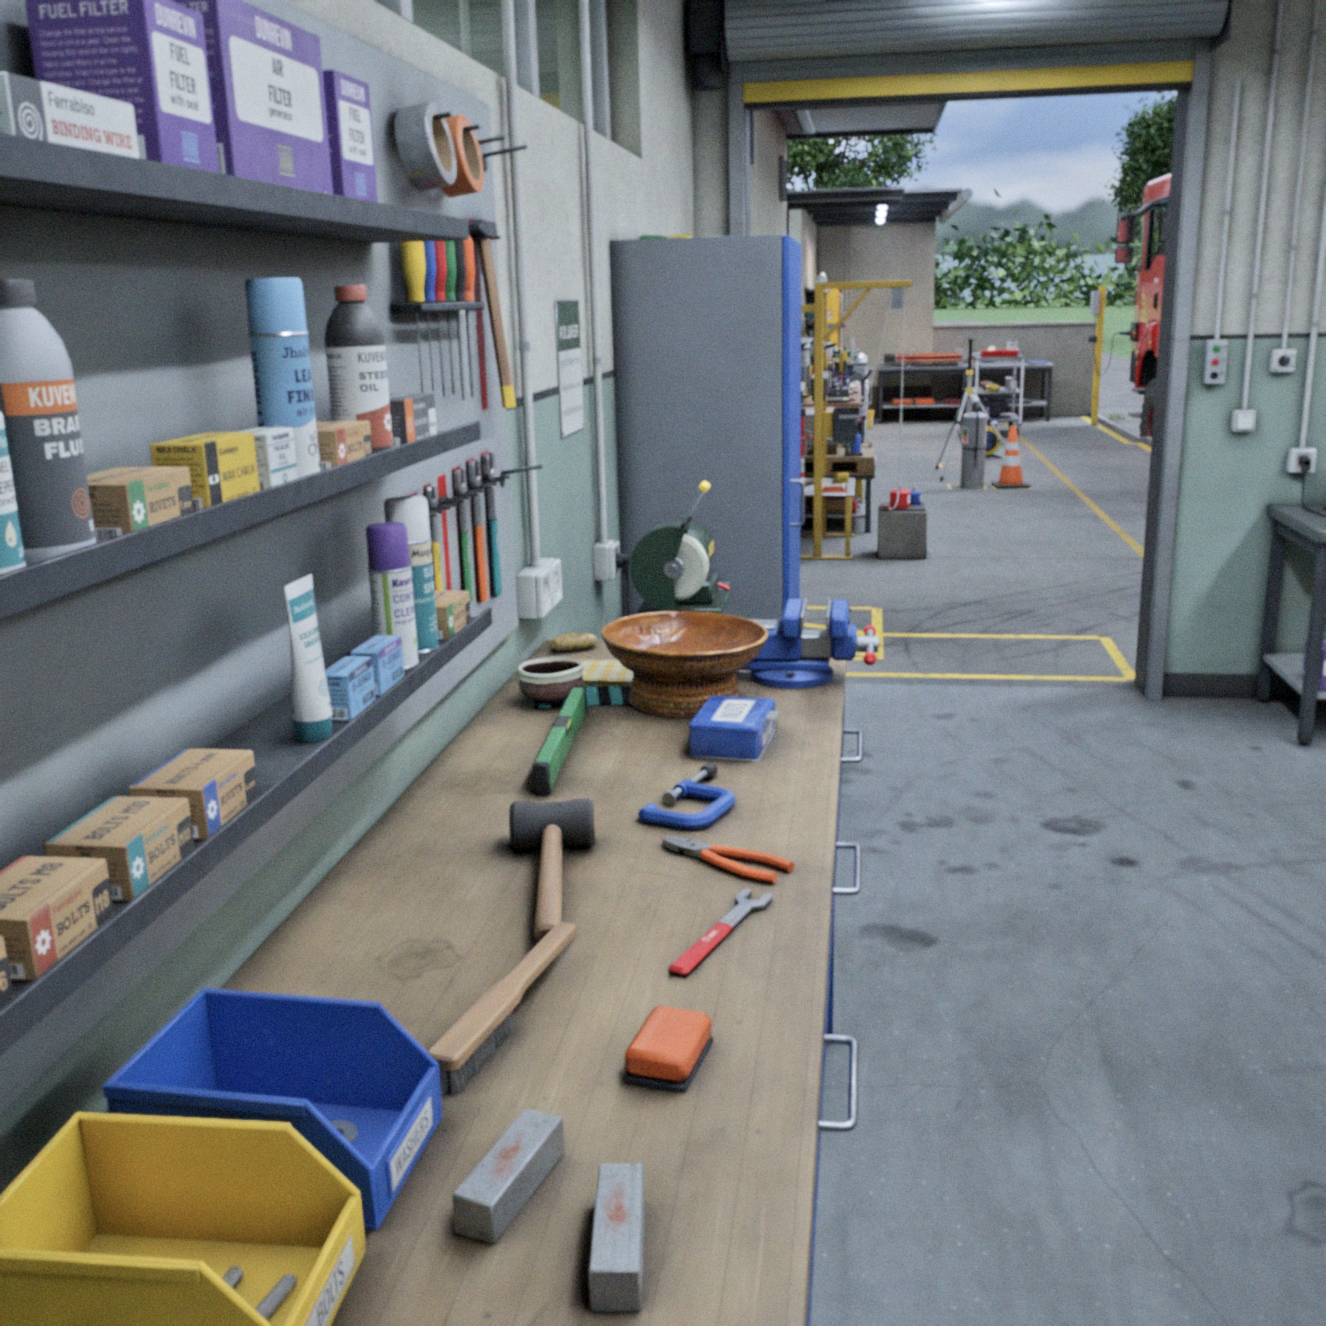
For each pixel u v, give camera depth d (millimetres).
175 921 1265
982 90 4761
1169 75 4659
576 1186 1068
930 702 5280
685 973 1390
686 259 3412
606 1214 981
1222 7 4354
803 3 4532
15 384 864
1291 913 3436
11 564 837
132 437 1178
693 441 3534
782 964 1414
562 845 1723
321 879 1658
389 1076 1155
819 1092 1198
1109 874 3691
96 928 910
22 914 862
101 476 1005
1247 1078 2727
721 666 2203
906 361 16468
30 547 890
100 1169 1001
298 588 1305
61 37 990
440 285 1911
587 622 3228
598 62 3793
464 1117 1162
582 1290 955
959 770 4522
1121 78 4684
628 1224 969
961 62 4753
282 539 1485
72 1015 1102
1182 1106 2639
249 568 1406
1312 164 4702
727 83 4923
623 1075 1219
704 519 3585
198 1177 992
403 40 1904
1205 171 4760
